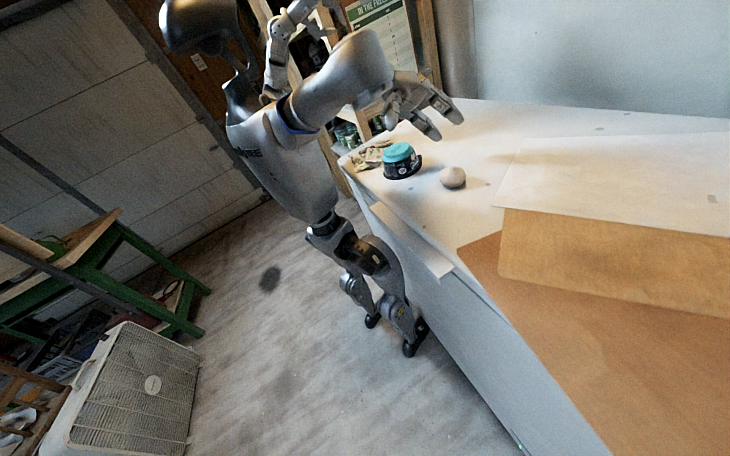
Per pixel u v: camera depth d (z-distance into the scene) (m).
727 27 0.381
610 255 0.285
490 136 0.576
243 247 2.285
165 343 1.310
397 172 0.582
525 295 0.290
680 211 0.291
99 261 1.298
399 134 0.789
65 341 1.533
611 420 0.199
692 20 0.405
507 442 0.758
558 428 0.367
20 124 1.831
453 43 0.847
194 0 0.363
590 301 0.261
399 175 0.585
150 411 1.058
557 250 0.314
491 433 0.786
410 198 0.517
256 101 0.454
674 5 0.412
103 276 1.215
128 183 2.270
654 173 0.341
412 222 0.464
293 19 0.574
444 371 0.958
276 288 1.690
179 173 2.394
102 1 1.707
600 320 0.246
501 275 0.318
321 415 1.009
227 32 0.404
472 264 0.347
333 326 1.297
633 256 0.276
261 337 1.426
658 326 0.227
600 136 0.436
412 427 0.871
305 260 1.794
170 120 2.170
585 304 0.261
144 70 1.954
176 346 1.365
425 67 0.959
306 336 1.315
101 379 0.962
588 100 0.591
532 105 0.607
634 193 0.330
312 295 1.515
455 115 0.462
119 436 0.915
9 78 1.708
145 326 1.465
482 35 0.739
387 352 1.094
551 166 0.426
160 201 2.446
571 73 0.592
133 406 1.050
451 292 0.481
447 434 0.823
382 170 0.655
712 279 0.236
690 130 0.375
